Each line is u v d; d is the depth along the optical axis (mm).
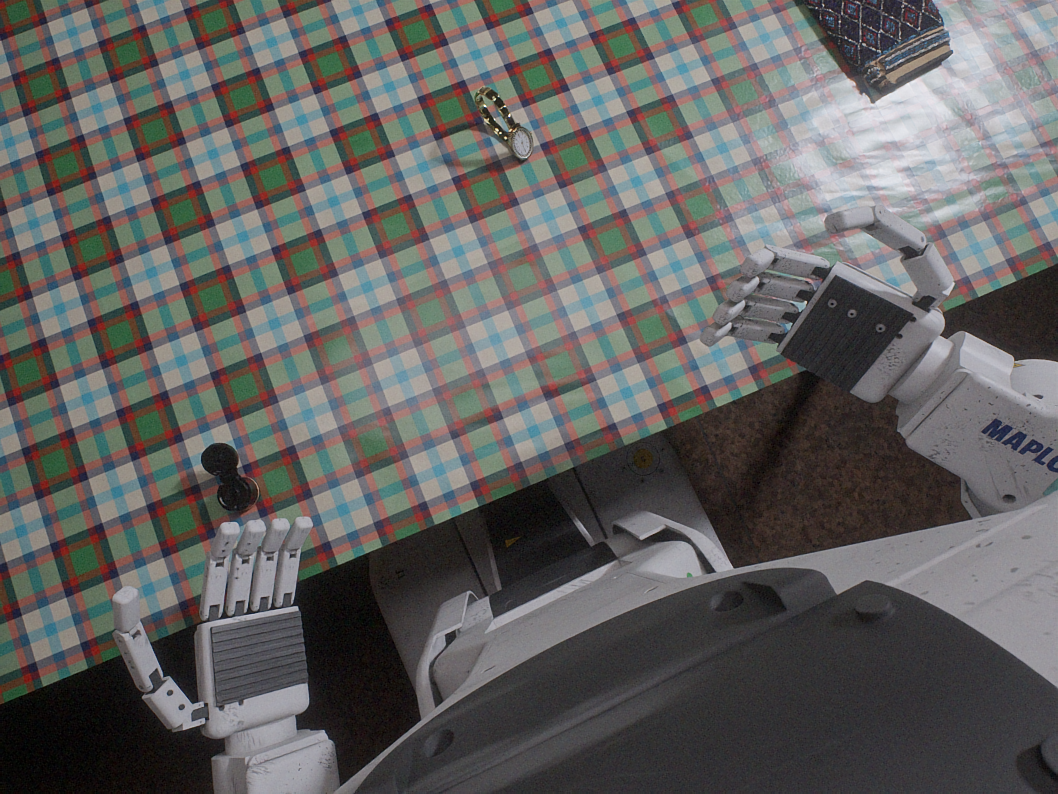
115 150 591
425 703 363
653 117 596
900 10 600
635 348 564
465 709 135
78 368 561
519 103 598
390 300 570
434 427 554
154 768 1201
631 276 574
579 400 558
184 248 577
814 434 1293
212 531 541
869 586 108
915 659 86
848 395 1305
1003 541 109
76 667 525
